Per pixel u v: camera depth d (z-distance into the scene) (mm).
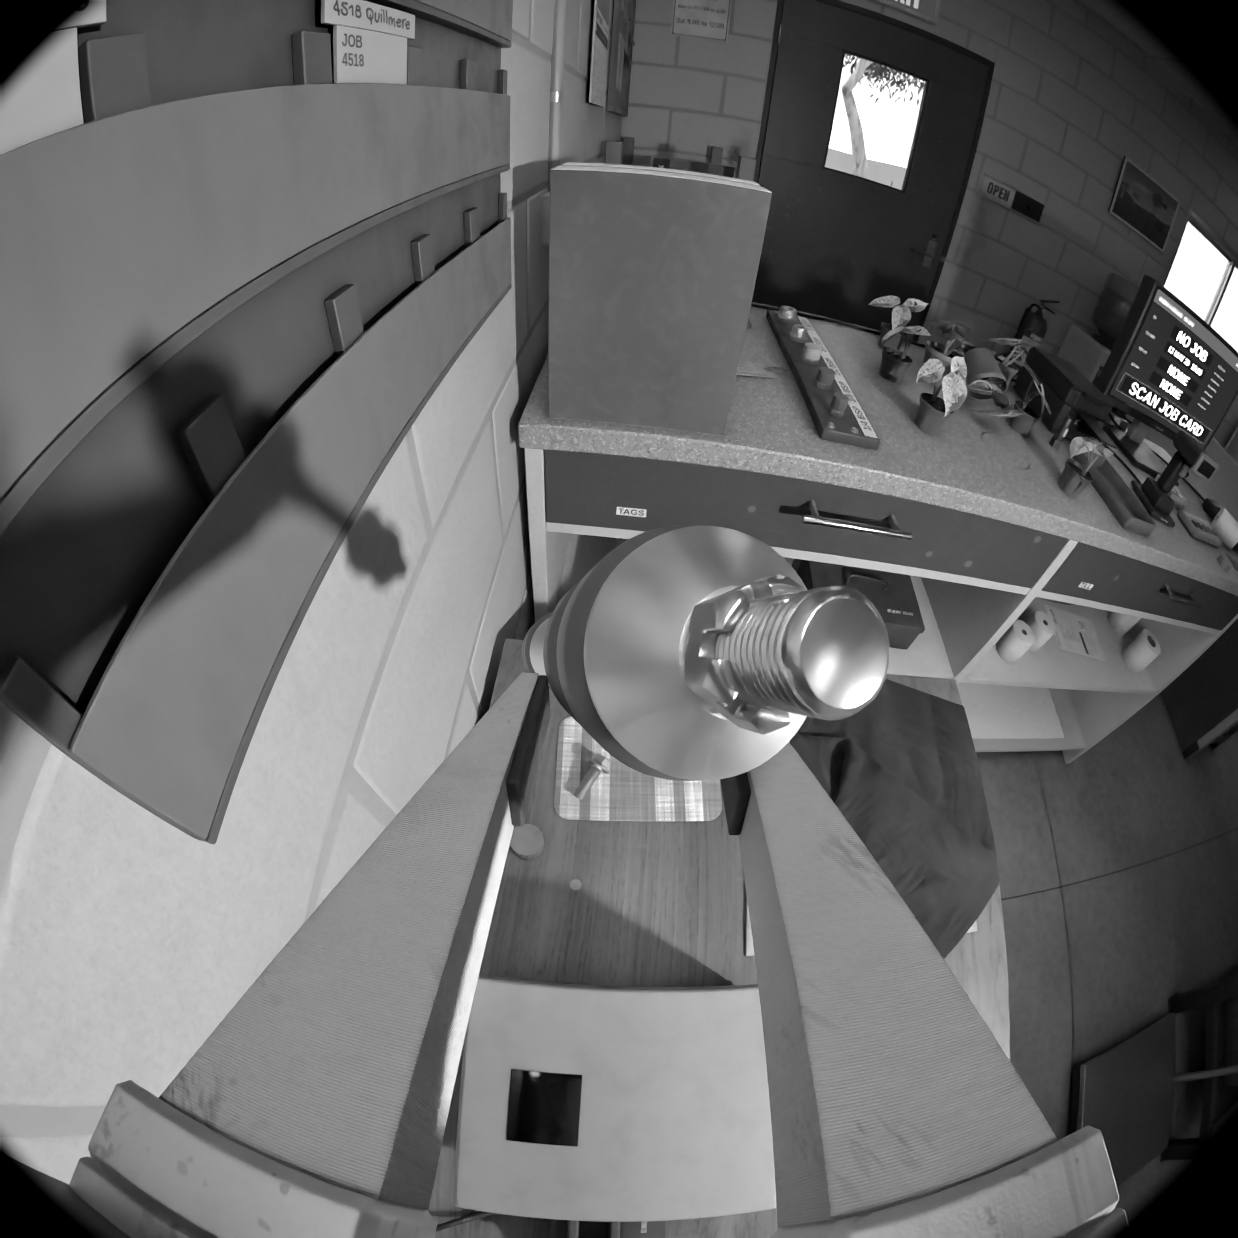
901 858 517
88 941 87
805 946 50
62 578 87
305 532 199
